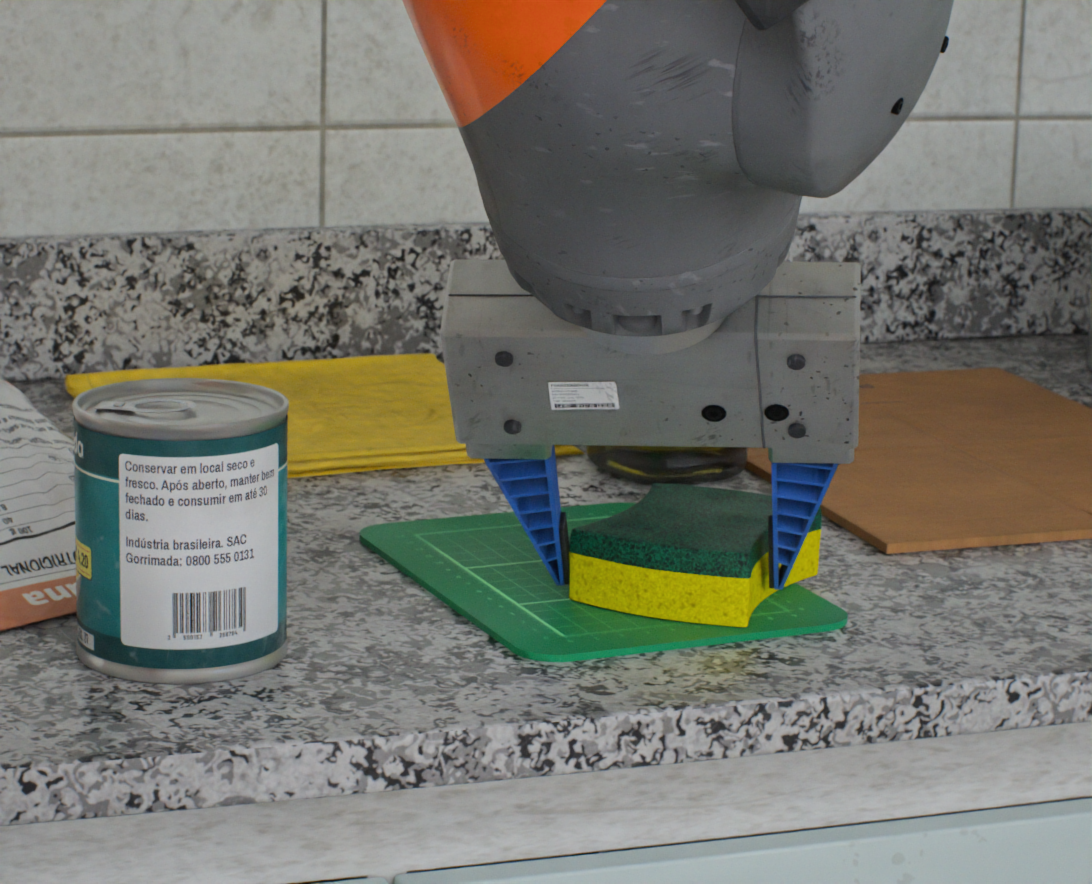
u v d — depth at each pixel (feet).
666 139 2.489
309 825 3.067
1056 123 5.038
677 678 3.072
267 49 4.531
